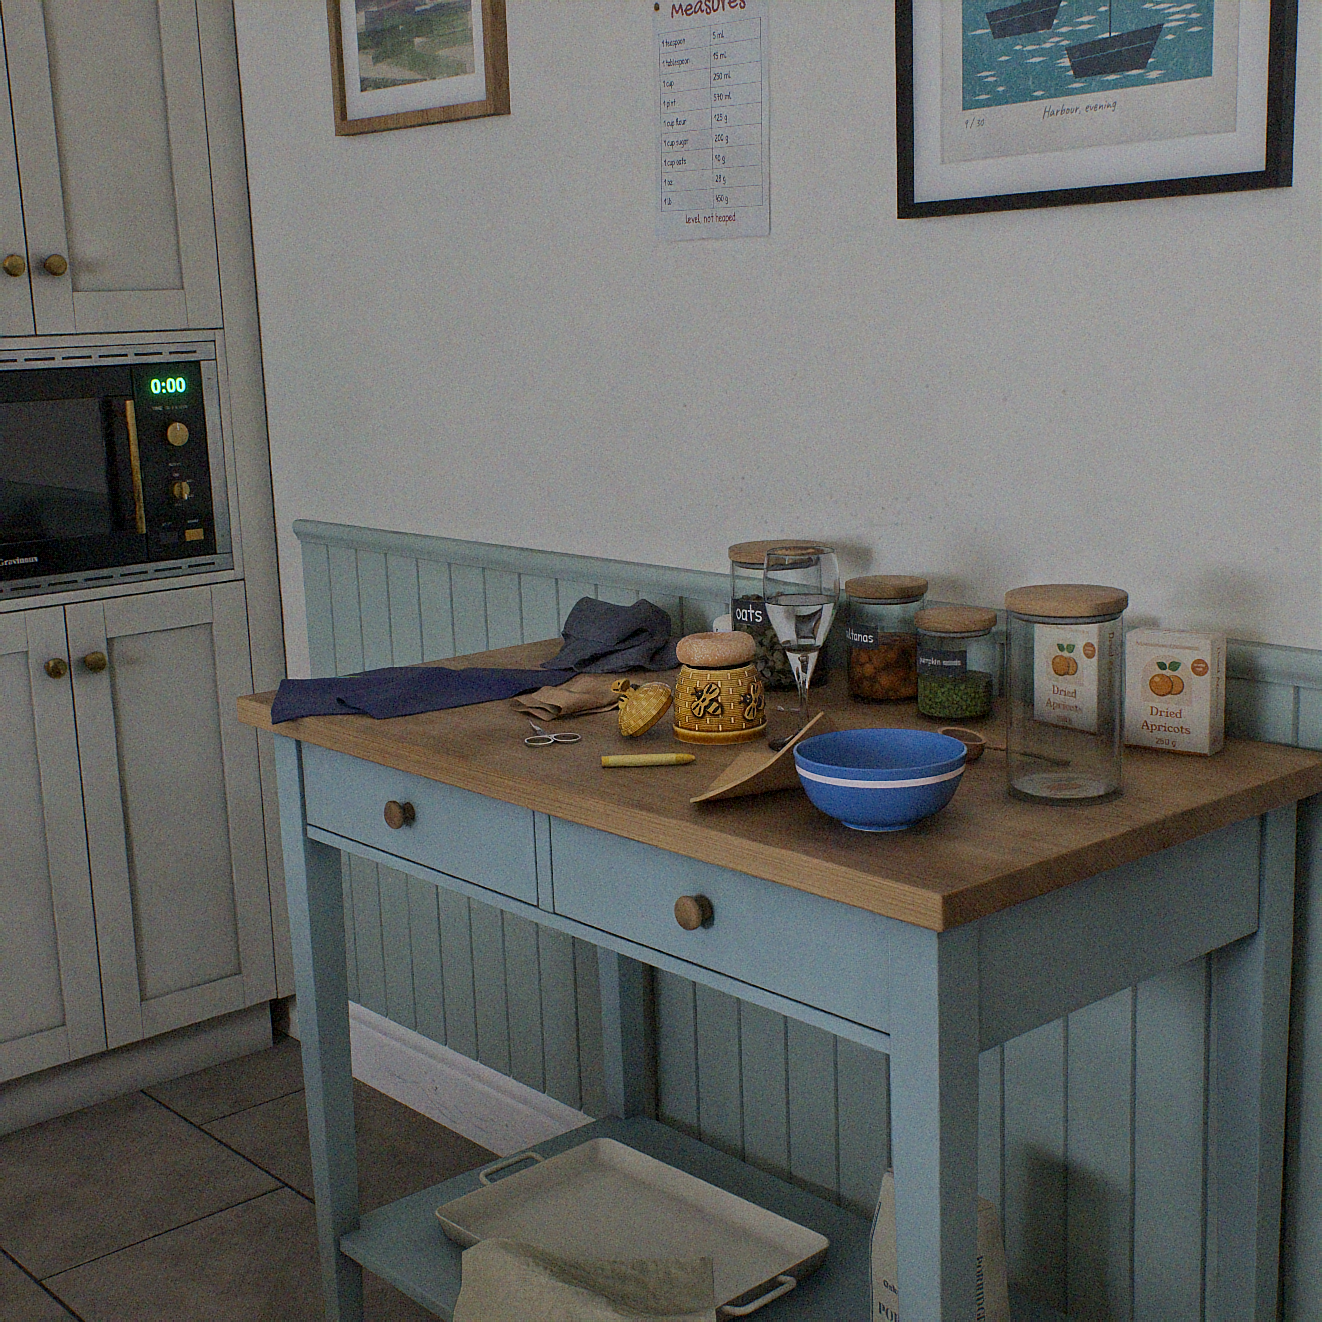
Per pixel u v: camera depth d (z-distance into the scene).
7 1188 3.000
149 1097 3.323
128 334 3.086
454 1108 3.126
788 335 2.286
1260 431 1.826
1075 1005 1.620
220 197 3.161
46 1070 3.231
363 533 3.059
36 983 3.130
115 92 3.029
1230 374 1.841
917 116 2.071
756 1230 2.313
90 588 3.103
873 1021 1.552
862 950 1.548
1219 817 1.667
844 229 2.191
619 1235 2.320
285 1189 2.957
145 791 3.215
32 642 3.042
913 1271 1.557
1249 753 1.807
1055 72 1.930
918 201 2.088
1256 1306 1.887
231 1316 2.595
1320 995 1.865
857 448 2.229
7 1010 3.103
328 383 3.103
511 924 2.931
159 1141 3.144
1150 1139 2.052
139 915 3.237
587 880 1.823
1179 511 1.908
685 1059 2.651
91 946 3.178
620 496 2.577
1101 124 1.898
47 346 3.000
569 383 2.623
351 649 3.167
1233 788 1.687
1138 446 1.933
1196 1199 2.019
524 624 2.781
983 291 2.052
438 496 2.912
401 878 3.160
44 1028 3.150
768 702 2.104
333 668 3.222
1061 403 1.997
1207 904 1.739
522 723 2.045
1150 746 1.832
